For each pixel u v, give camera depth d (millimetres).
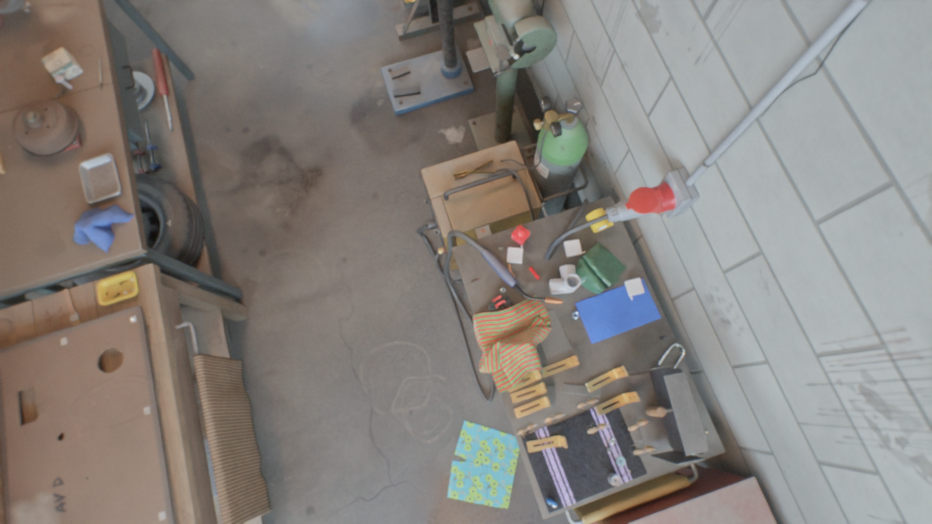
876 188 862
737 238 1288
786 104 993
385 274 2652
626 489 1719
